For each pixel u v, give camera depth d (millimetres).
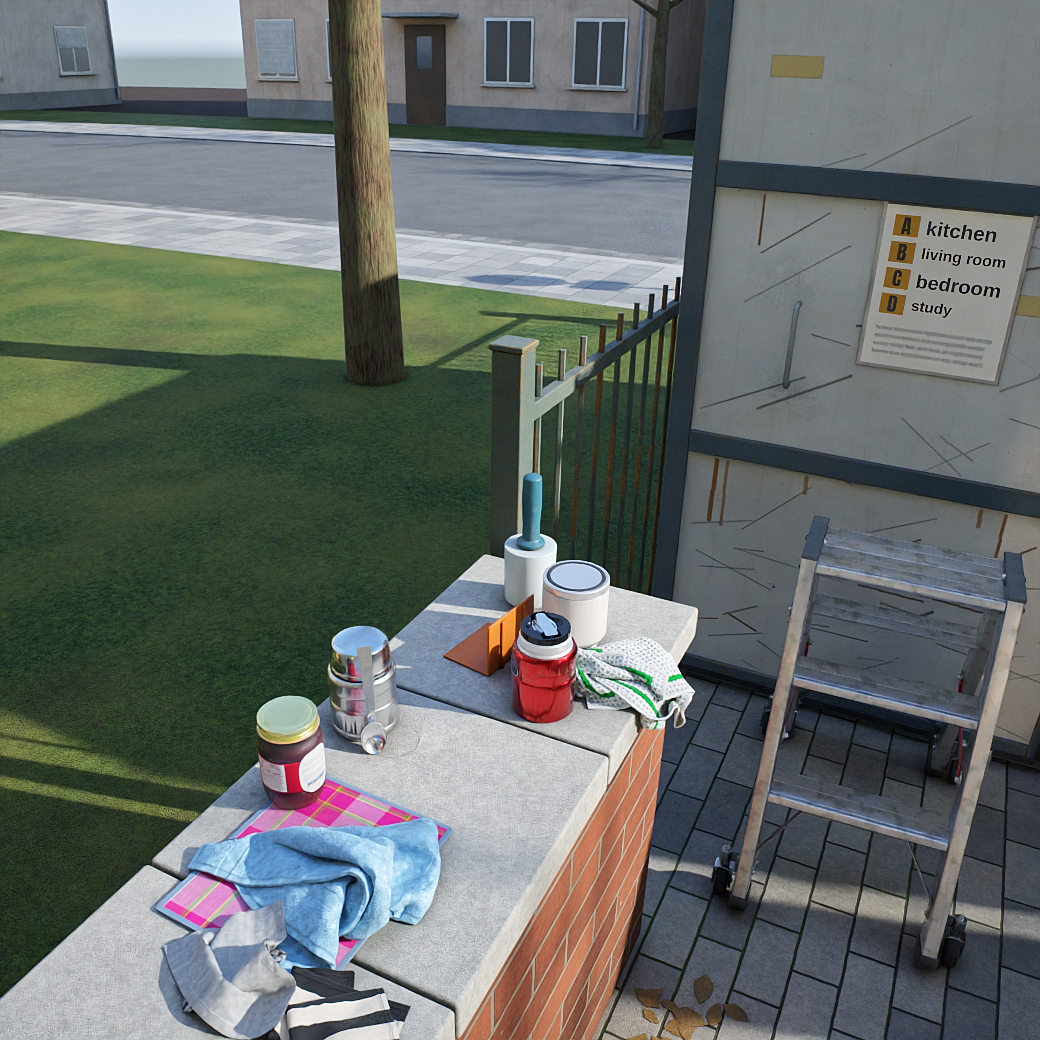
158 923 1014
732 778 2422
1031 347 2057
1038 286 2002
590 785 1226
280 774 1128
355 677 1248
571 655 1306
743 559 2586
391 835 1100
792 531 2488
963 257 2042
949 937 1885
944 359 2144
